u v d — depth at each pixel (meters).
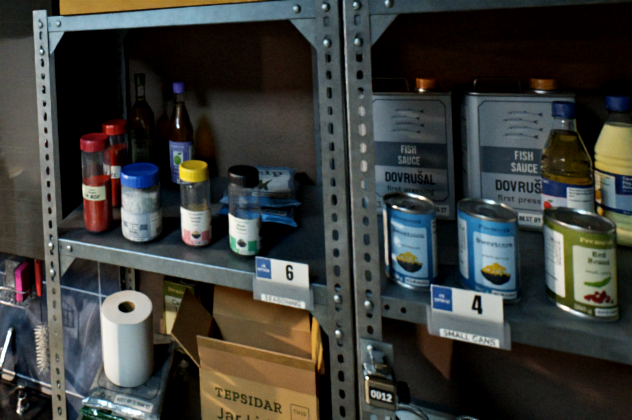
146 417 0.915
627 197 0.771
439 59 1.027
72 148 1.132
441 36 1.024
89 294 1.428
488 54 0.989
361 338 0.703
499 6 0.622
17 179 1.129
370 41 0.691
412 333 1.066
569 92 0.835
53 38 0.935
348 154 0.710
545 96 0.831
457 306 0.647
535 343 0.617
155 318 1.345
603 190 0.797
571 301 0.628
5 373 1.584
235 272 0.788
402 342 1.075
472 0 0.635
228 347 0.915
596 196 0.812
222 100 1.239
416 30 1.044
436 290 0.657
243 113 1.216
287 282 0.745
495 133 0.865
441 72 1.026
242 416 0.937
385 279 0.732
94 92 1.264
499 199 0.865
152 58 1.323
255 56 1.198
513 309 0.644
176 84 1.156
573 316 0.623
